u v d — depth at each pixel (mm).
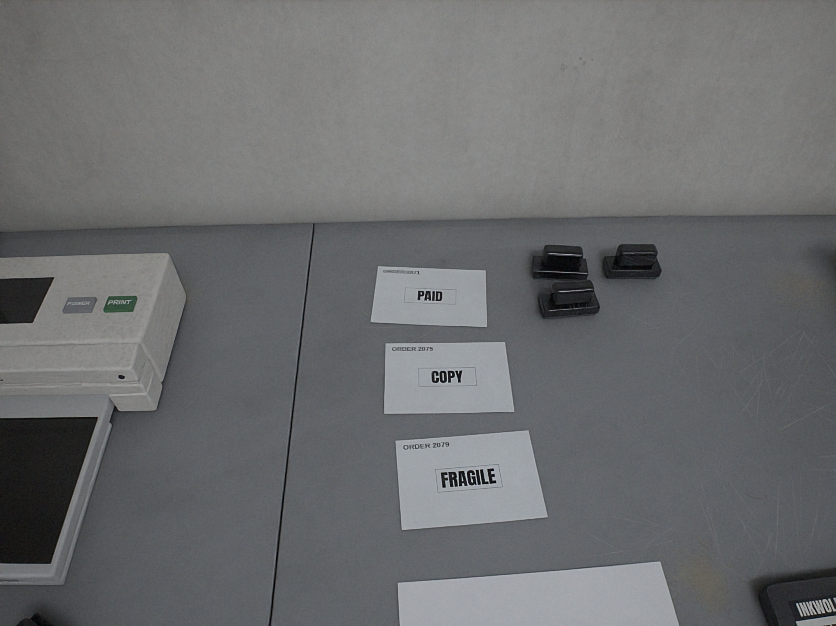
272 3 569
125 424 580
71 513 499
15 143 669
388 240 749
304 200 748
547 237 754
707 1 579
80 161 692
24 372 531
